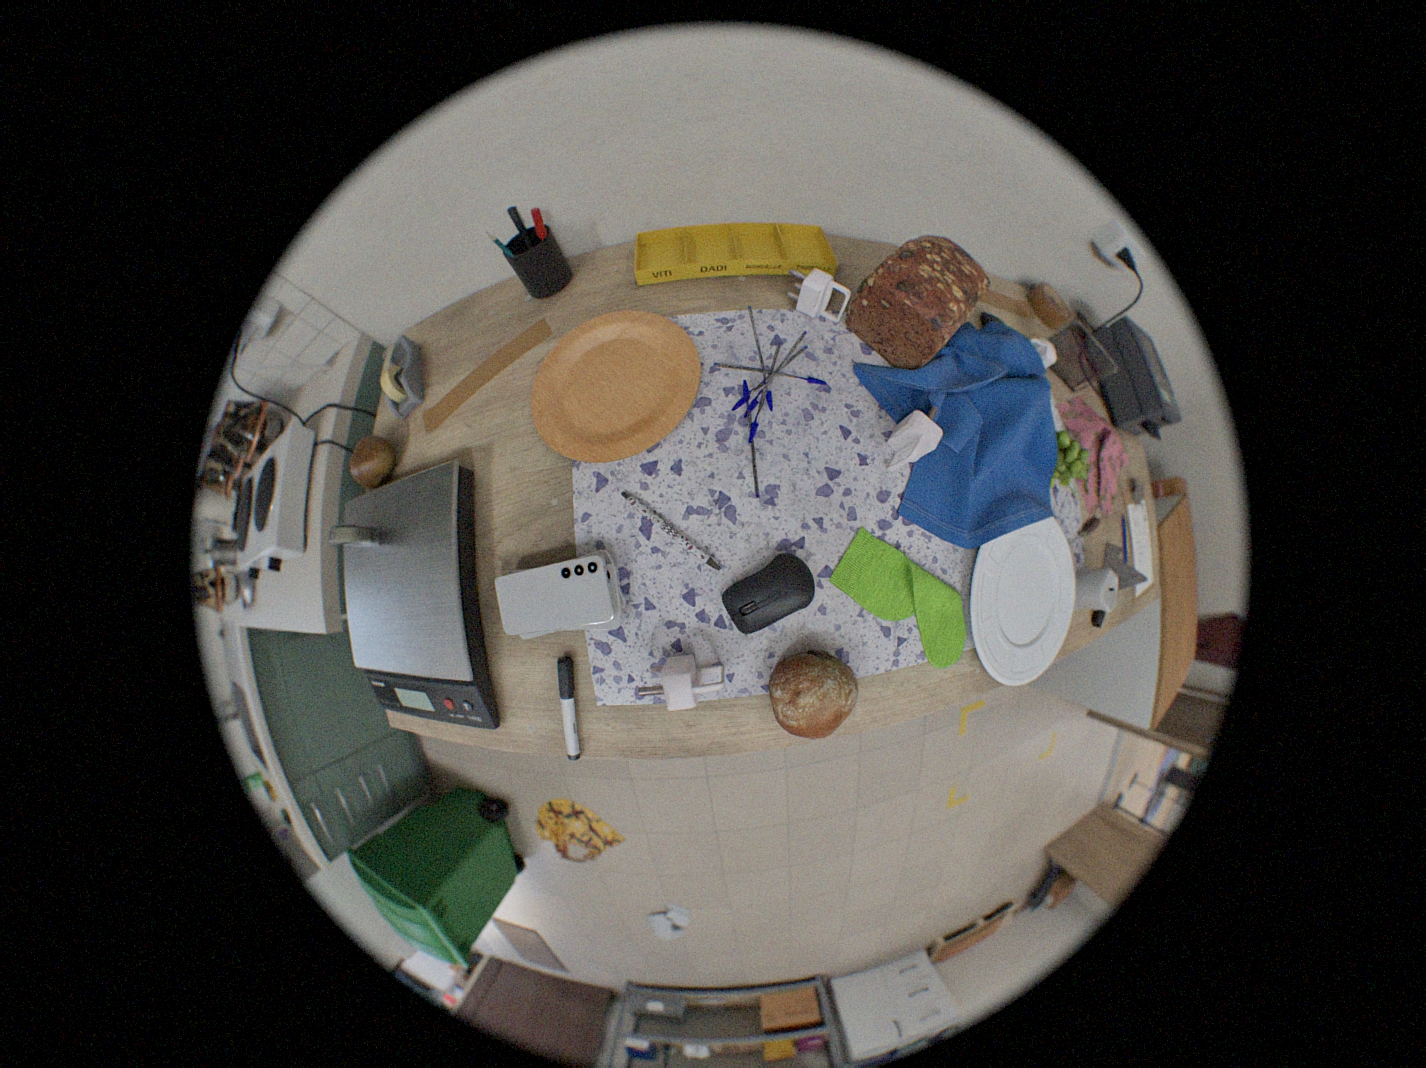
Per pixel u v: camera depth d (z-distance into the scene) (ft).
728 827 3.792
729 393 1.202
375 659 0.987
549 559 1.180
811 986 3.234
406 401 1.138
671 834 3.784
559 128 0.499
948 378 1.100
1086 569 1.114
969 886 3.663
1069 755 3.779
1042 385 0.845
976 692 1.158
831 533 1.181
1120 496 1.198
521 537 1.183
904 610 1.163
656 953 3.625
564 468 1.193
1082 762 3.761
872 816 3.790
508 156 0.543
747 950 3.638
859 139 0.633
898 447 1.151
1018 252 1.011
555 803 3.762
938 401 1.091
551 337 1.218
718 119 0.594
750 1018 2.871
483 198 0.705
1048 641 1.115
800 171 0.875
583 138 0.586
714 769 3.833
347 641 2.762
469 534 1.125
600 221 1.092
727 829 3.790
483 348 1.219
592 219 1.066
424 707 1.059
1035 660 1.107
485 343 1.221
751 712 1.159
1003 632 1.139
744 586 1.099
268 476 0.721
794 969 3.586
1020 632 1.139
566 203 0.920
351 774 2.107
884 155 0.692
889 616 1.162
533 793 3.798
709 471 1.189
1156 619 1.457
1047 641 1.116
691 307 1.222
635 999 3.009
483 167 0.541
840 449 1.194
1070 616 1.100
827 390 1.203
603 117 0.505
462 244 0.909
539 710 1.156
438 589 1.001
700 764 3.835
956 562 1.178
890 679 1.163
